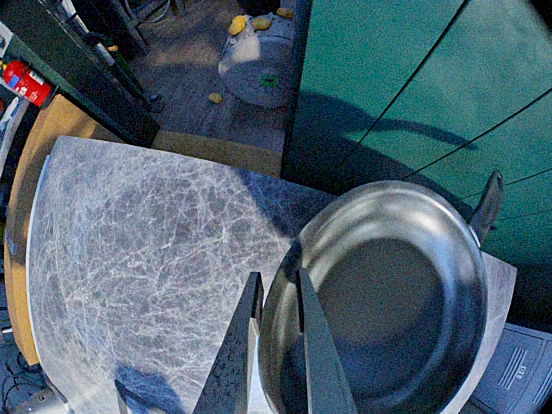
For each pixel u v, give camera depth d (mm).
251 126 1098
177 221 199
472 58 68
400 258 132
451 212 111
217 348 178
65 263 197
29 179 361
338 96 244
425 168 278
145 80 1224
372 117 248
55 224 208
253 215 197
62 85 376
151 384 168
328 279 127
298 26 213
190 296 187
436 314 111
